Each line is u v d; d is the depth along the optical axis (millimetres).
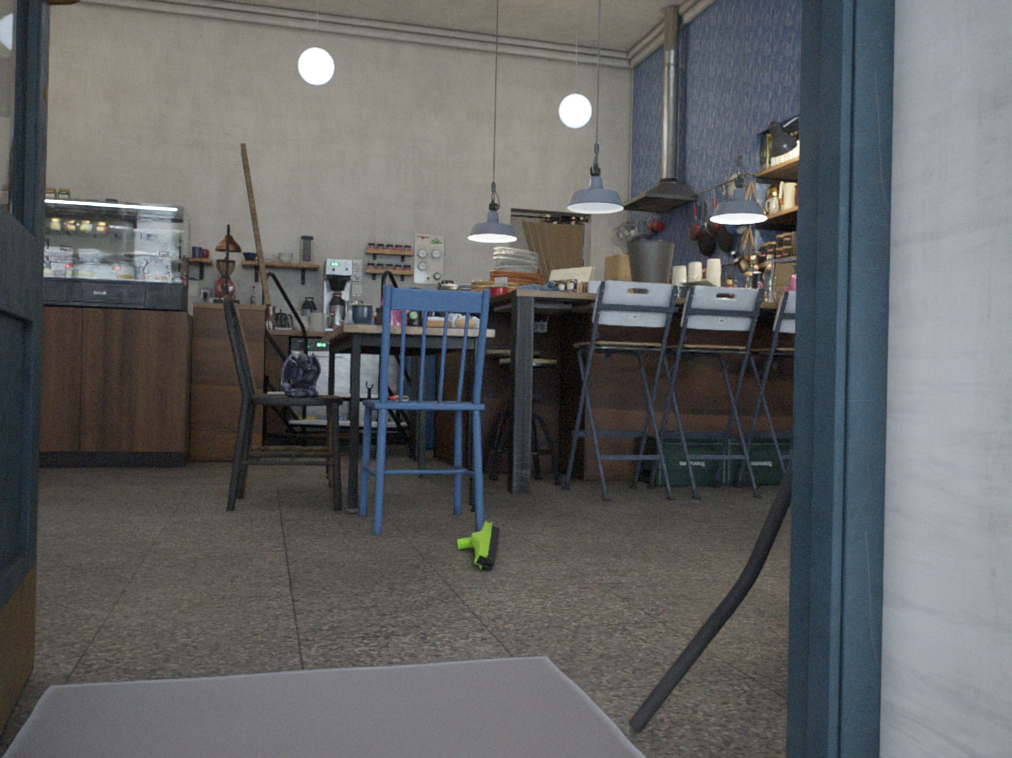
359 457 6191
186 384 5314
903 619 883
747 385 5302
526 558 2774
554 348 5465
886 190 911
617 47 8272
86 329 5129
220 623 1970
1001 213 777
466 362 5444
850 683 901
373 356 7372
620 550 2943
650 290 4310
